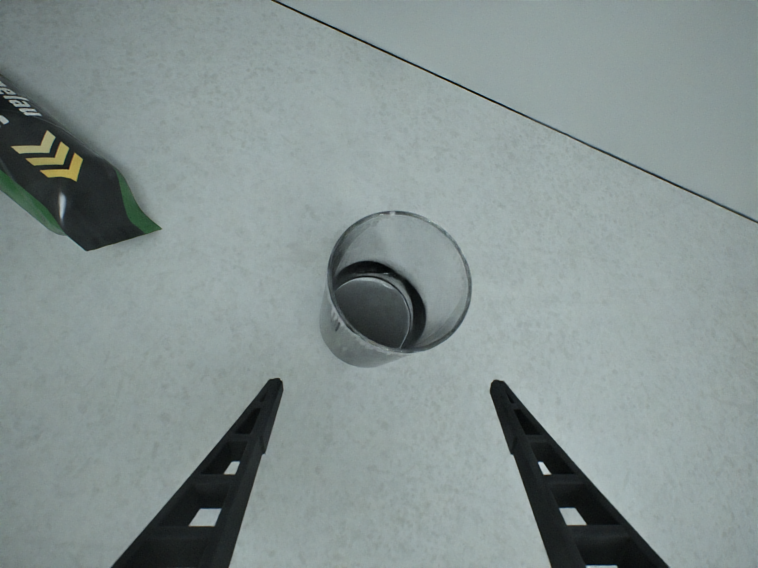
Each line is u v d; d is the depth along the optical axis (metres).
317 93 0.325
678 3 0.250
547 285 0.319
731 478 0.305
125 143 0.279
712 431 0.313
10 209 0.252
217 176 0.287
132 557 0.089
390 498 0.251
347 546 0.238
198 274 0.265
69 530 0.213
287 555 0.231
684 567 0.277
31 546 0.208
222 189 0.285
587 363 0.307
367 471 0.252
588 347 0.311
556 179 0.352
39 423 0.224
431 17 0.310
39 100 0.275
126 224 0.246
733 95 0.289
